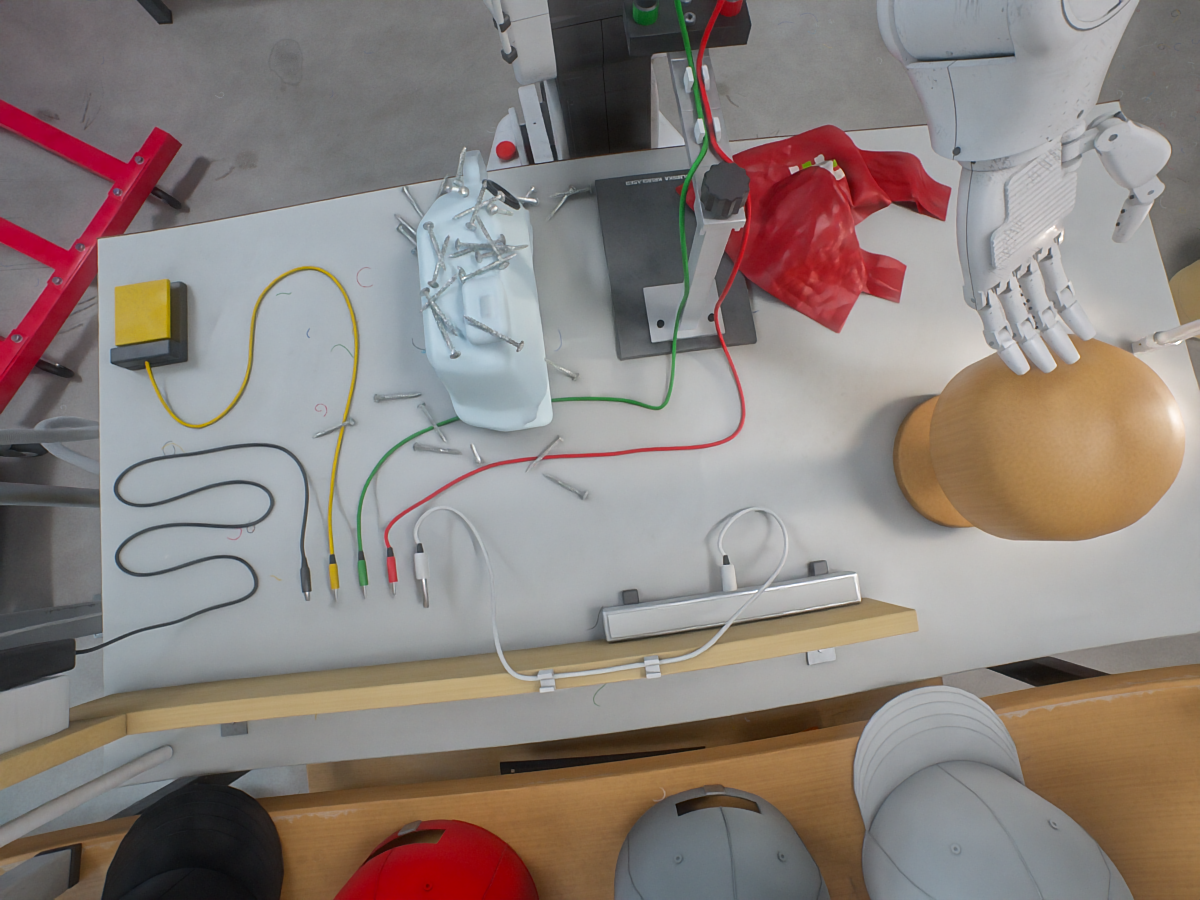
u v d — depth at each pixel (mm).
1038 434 409
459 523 614
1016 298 380
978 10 250
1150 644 1352
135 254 660
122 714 482
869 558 605
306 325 645
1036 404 412
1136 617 592
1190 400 623
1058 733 531
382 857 467
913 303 641
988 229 334
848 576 567
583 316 642
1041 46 244
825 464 618
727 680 590
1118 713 532
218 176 1546
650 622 560
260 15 1613
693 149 397
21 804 1335
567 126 669
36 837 559
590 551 609
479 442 625
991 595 597
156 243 662
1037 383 416
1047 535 437
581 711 588
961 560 603
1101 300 639
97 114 1575
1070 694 539
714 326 623
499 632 599
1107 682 554
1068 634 591
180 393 637
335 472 623
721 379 631
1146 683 539
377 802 531
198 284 654
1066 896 402
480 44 1589
